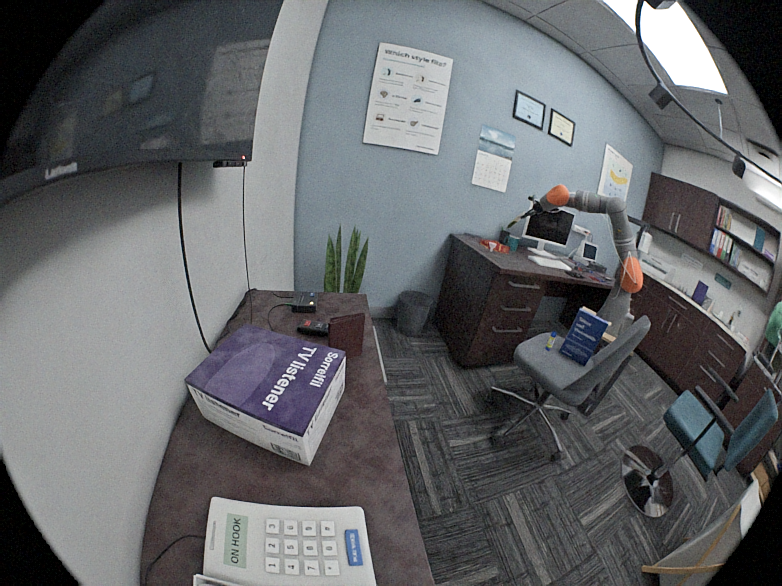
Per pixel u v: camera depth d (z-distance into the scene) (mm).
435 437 1135
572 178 1713
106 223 163
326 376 379
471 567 568
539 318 2427
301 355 410
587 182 1747
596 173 1708
